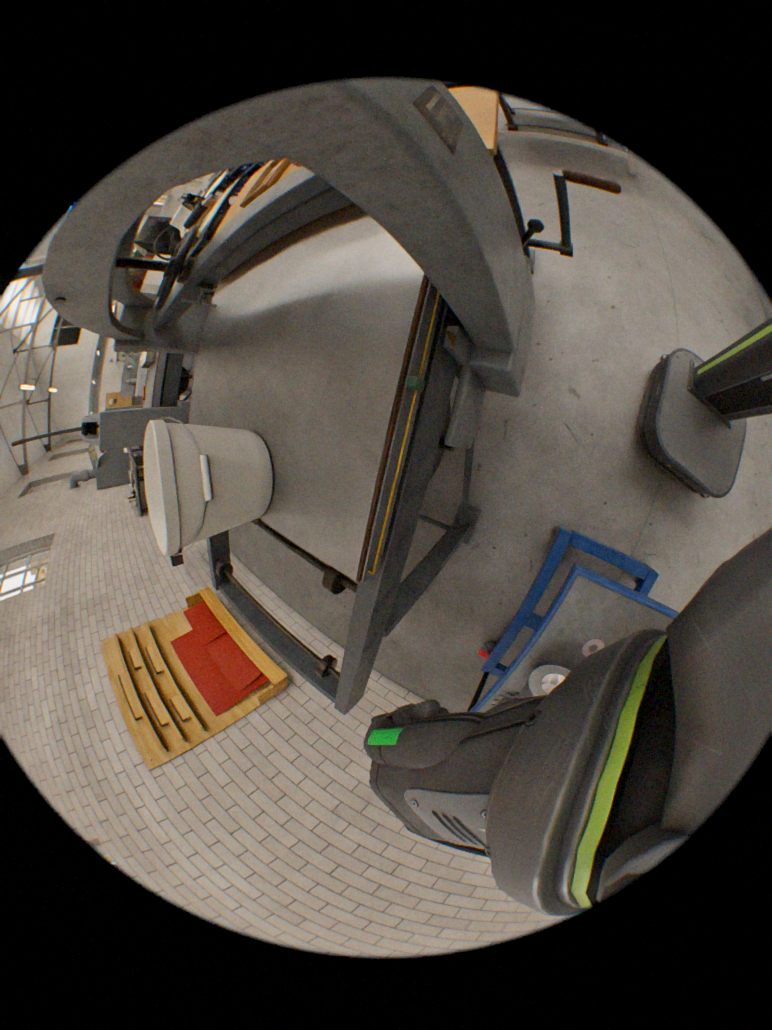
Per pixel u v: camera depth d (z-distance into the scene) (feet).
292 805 2.172
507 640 3.090
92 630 3.181
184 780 1.751
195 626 4.947
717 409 0.886
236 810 1.697
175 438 1.100
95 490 8.940
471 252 0.491
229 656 4.543
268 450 1.700
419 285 0.899
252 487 1.564
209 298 6.905
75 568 4.271
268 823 1.686
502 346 1.231
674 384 1.241
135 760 1.476
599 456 2.548
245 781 2.311
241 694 3.883
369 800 2.573
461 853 1.460
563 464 2.853
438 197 0.272
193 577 6.678
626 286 1.457
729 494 1.270
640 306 1.471
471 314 0.957
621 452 2.353
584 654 1.344
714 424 0.996
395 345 1.048
